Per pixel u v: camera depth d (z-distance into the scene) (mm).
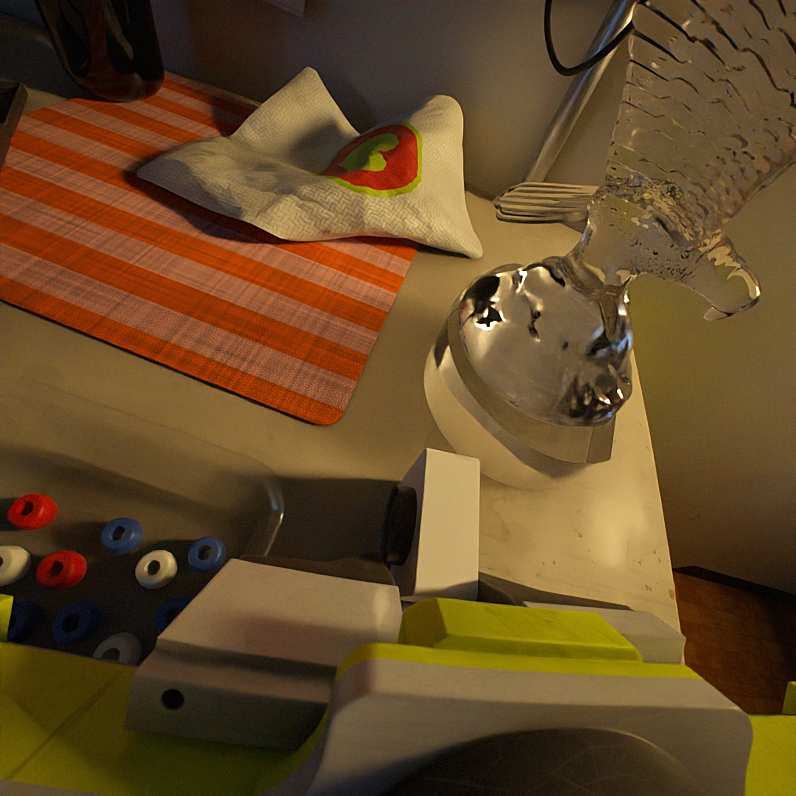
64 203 183
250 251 204
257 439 151
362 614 62
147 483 129
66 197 186
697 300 380
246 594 60
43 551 109
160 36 281
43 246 165
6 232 163
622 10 203
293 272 204
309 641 52
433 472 123
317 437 160
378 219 211
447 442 178
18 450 121
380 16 248
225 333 171
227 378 159
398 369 192
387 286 220
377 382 184
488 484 172
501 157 313
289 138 272
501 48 250
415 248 249
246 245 205
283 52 278
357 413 172
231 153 223
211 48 283
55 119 218
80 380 141
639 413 232
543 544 164
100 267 169
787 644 1186
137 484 128
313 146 282
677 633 75
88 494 121
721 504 748
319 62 280
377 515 150
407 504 121
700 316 395
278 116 260
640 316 416
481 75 266
